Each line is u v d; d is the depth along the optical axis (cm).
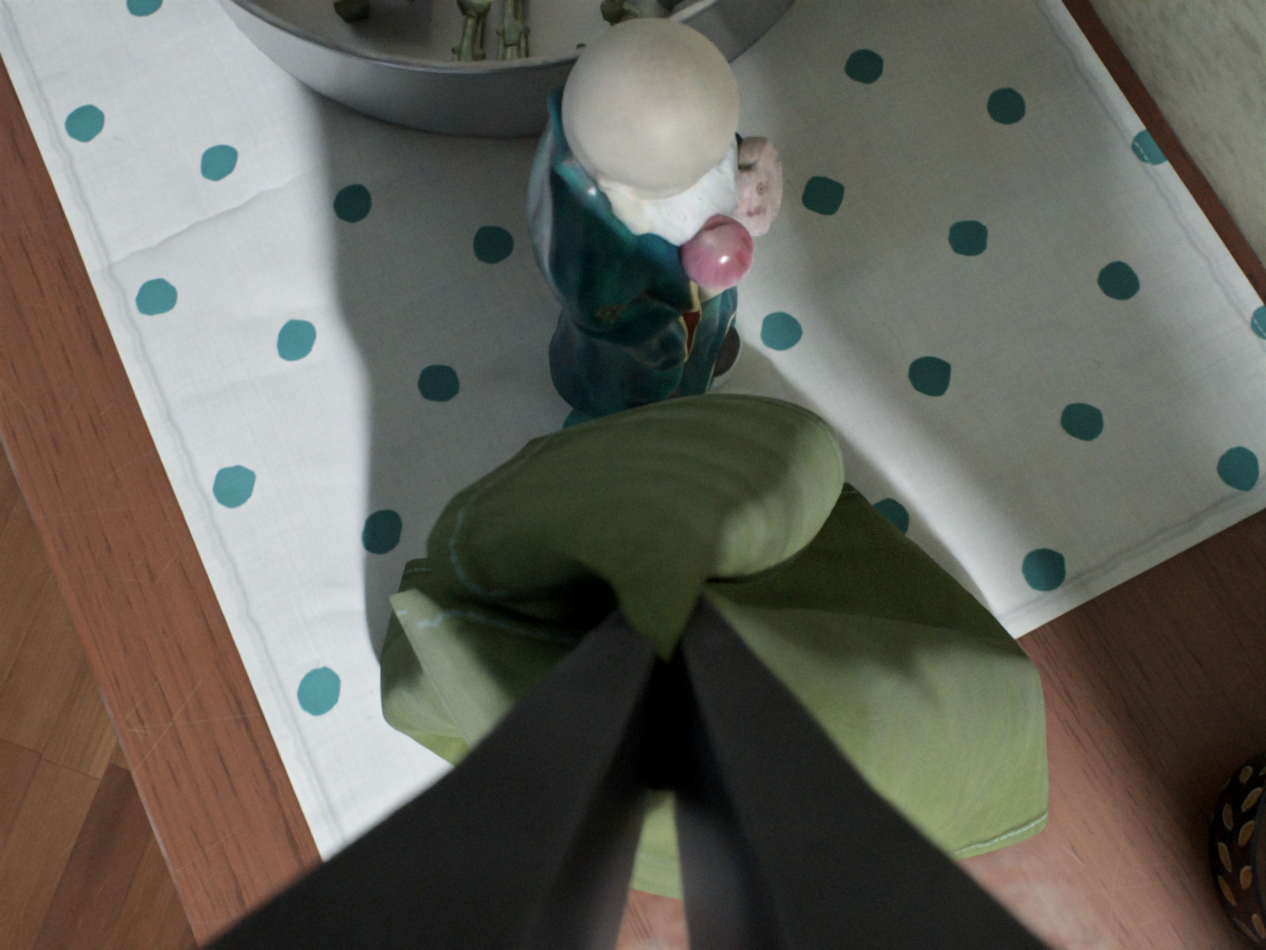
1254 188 35.1
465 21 37.3
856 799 6.9
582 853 6.7
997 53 37.5
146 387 35.9
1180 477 34.4
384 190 37.1
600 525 10.7
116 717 33.9
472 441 35.3
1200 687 33.2
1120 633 33.6
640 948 32.2
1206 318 35.4
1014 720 26.8
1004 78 37.3
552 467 15.8
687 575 9.9
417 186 37.1
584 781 6.9
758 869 6.1
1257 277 35.7
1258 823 29.9
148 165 37.5
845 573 32.9
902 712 17.7
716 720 7.8
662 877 19.6
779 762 7.3
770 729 7.7
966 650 24.8
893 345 35.5
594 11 38.0
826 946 5.5
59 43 38.5
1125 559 33.9
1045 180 36.5
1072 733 33.0
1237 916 31.1
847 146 36.9
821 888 6.0
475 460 35.1
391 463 35.2
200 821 33.2
